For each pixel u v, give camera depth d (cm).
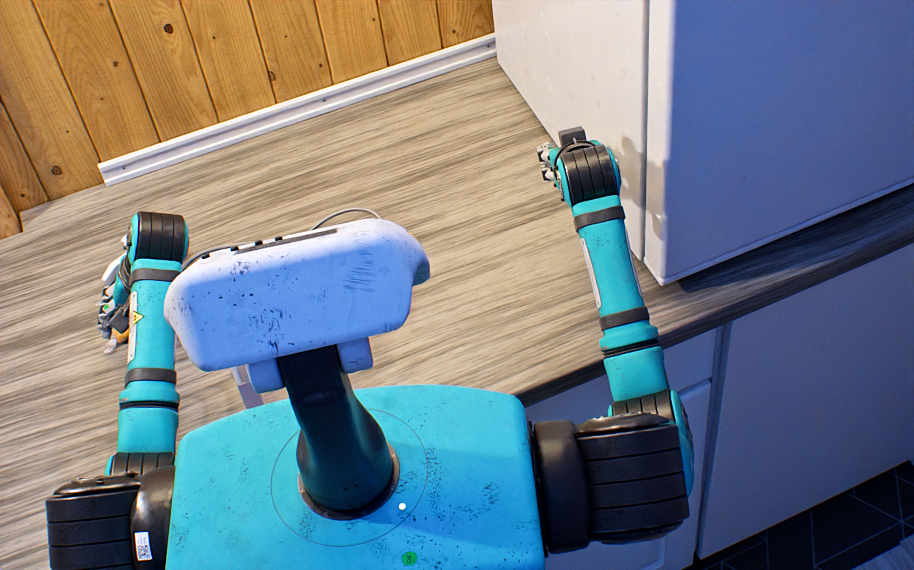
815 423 202.8
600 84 156.3
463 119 192.2
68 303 169.4
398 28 192.5
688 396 178.3
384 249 75.9
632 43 141.2
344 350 77.7
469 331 161.3
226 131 189.8
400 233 79.4
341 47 190.1
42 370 160.9
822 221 171.3
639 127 148.4
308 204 180.7
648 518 94.9
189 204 182.4
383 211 178.6
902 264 179.7
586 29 154.2
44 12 164.2
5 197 179.2
